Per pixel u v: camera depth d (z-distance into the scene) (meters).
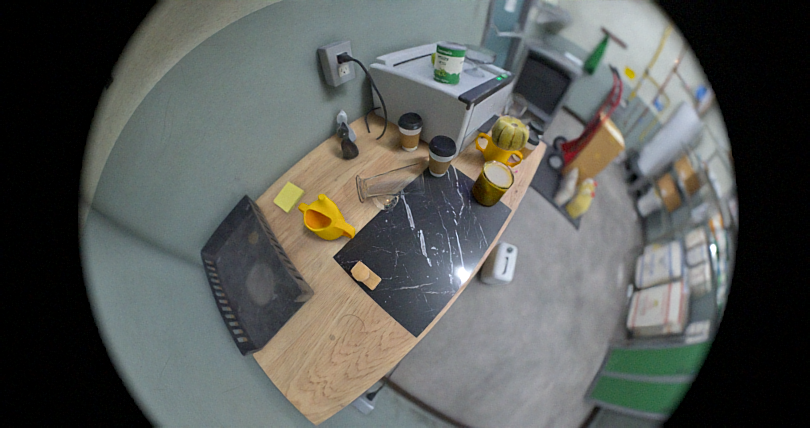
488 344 0.909
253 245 0.397
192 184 0.245
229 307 0.321
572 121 2.009
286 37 0.226
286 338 0.312
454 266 0.394
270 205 0.452
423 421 0.540
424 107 0.436
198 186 0.264
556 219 1.267
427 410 0.673
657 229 0.895
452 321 0.980
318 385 0.271
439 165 0.433
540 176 1.438
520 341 0.900
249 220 0.427
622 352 0.537
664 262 0.517
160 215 0.175
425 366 0.862
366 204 0.457
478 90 0.358
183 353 0.106
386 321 0.347
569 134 1.821
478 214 0.447
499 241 1.190
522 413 0.639
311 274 0.381
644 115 0.899
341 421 0.309
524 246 1.174
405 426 0.444
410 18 0.393
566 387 0.670
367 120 0.595
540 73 1.334
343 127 0.429
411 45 0.500
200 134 0.209
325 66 0.347
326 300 0.359
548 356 0.824
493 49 1.008
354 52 0.389
